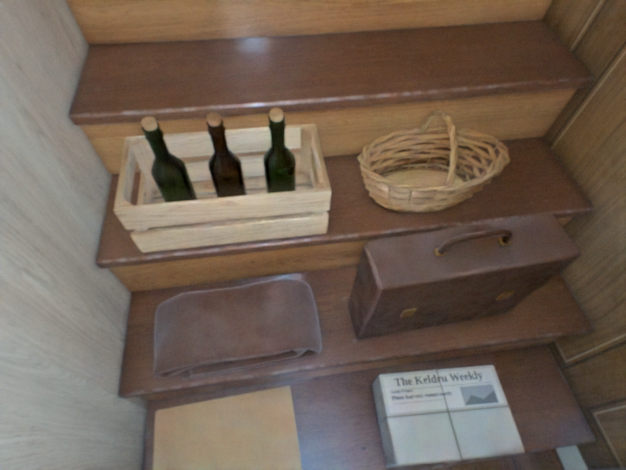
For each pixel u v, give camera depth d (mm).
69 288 686
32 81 651
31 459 541
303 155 871
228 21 886
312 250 913
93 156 846
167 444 808
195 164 856
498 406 901
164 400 996
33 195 614
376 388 970
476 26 972
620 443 902
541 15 988
